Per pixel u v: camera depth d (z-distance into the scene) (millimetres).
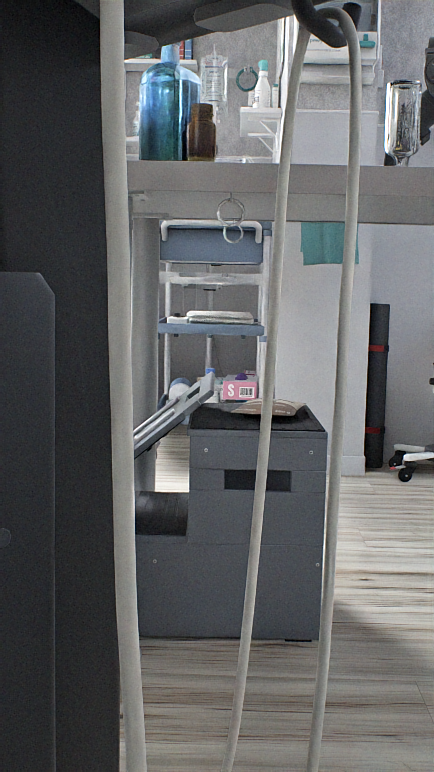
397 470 3198
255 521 566
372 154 2957
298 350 3042
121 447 270
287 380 3055
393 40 3145
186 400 1758
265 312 3108
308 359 3045
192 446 1595
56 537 390
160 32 674
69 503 393
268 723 1331
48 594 365
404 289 3246
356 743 1278
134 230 1951
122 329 263
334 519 502
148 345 1971
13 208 360
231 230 3099
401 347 3272
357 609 1813
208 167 1386
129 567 279
